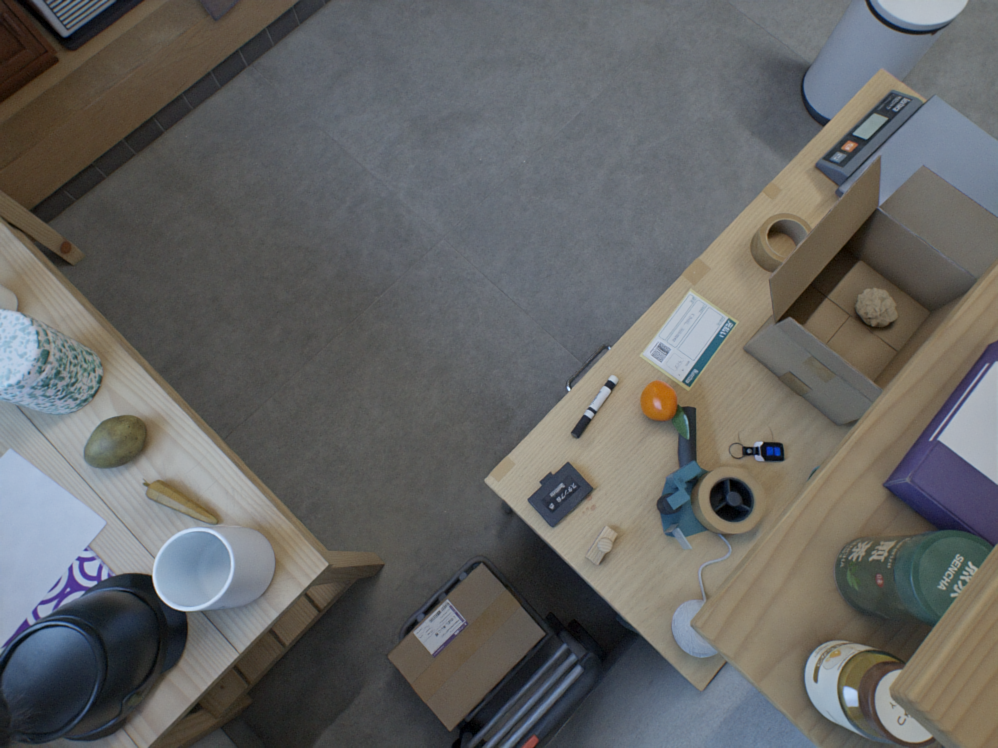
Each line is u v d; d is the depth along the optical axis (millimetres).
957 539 526
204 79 2163
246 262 2082
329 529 1880
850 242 1300
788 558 642
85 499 1090
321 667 1789
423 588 1843
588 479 1207
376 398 1977
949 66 2294
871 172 1114
